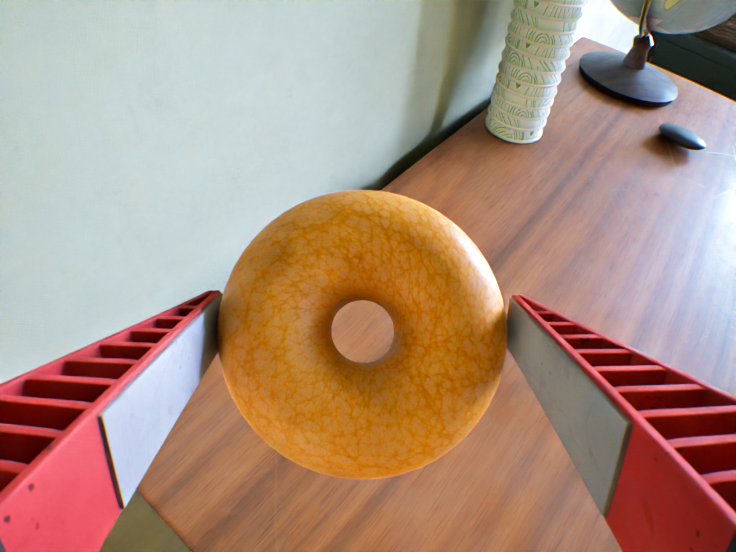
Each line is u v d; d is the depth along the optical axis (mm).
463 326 141
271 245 143
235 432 350
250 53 317
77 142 251
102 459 82
